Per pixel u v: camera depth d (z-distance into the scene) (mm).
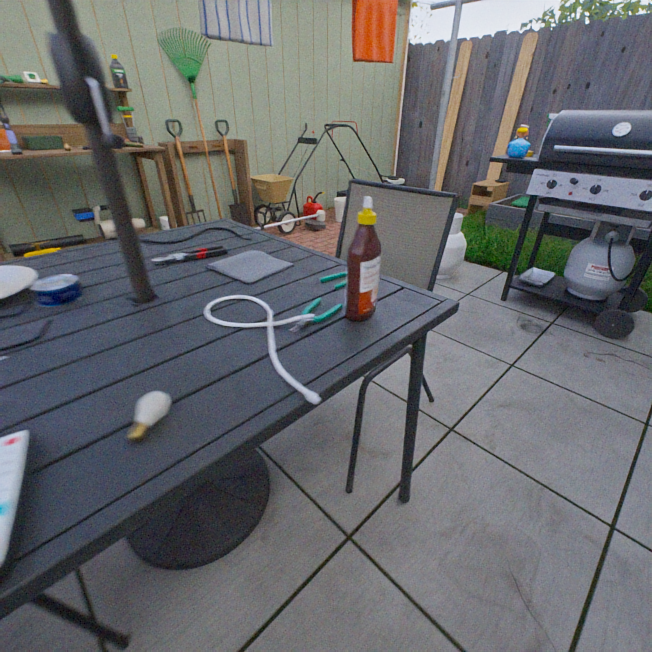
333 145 4253
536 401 1552
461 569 978
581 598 921
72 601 908
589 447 1340
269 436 485
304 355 613
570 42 3429
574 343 1947
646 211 1976
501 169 4251
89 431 465
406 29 4380
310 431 1396
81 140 2565
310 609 897
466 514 1112
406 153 5057
